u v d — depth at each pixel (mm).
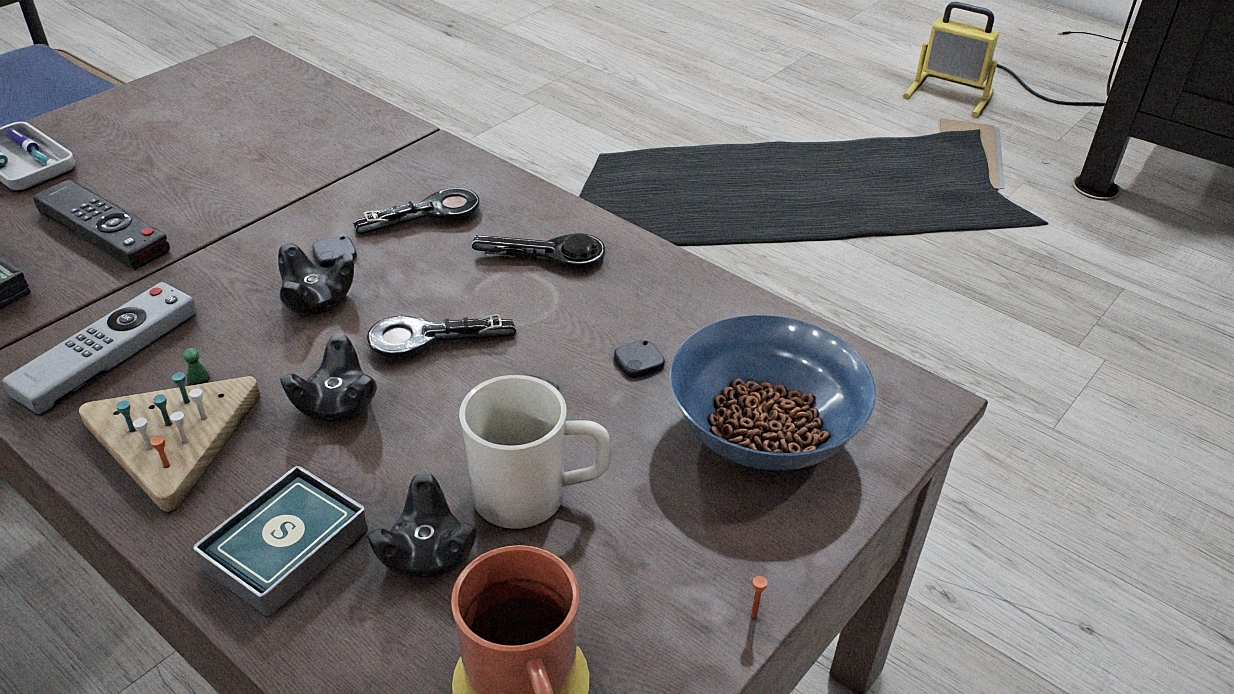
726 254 1870
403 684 736
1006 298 1796
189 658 936
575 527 843
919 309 1768
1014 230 1949
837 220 1950
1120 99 1928
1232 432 1569
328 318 1028
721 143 2156
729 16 2614
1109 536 1415
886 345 1697
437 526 811
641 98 2289
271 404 938
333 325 1021
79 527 968
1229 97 1831
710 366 945
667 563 819
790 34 2546
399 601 787
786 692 930
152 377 960
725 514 857
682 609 788
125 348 969
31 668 1228
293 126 1299
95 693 1206
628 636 769
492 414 848
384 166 1236
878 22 2610
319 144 1269
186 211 1158
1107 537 1414
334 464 887
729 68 2405
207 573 798
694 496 871
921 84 2371
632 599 793
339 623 771
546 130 2177
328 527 810
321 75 1400
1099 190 2040
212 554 789
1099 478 1493
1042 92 2357
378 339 987
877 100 2310
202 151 1251
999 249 1903
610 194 1993
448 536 788
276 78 1391
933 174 2073
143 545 819
